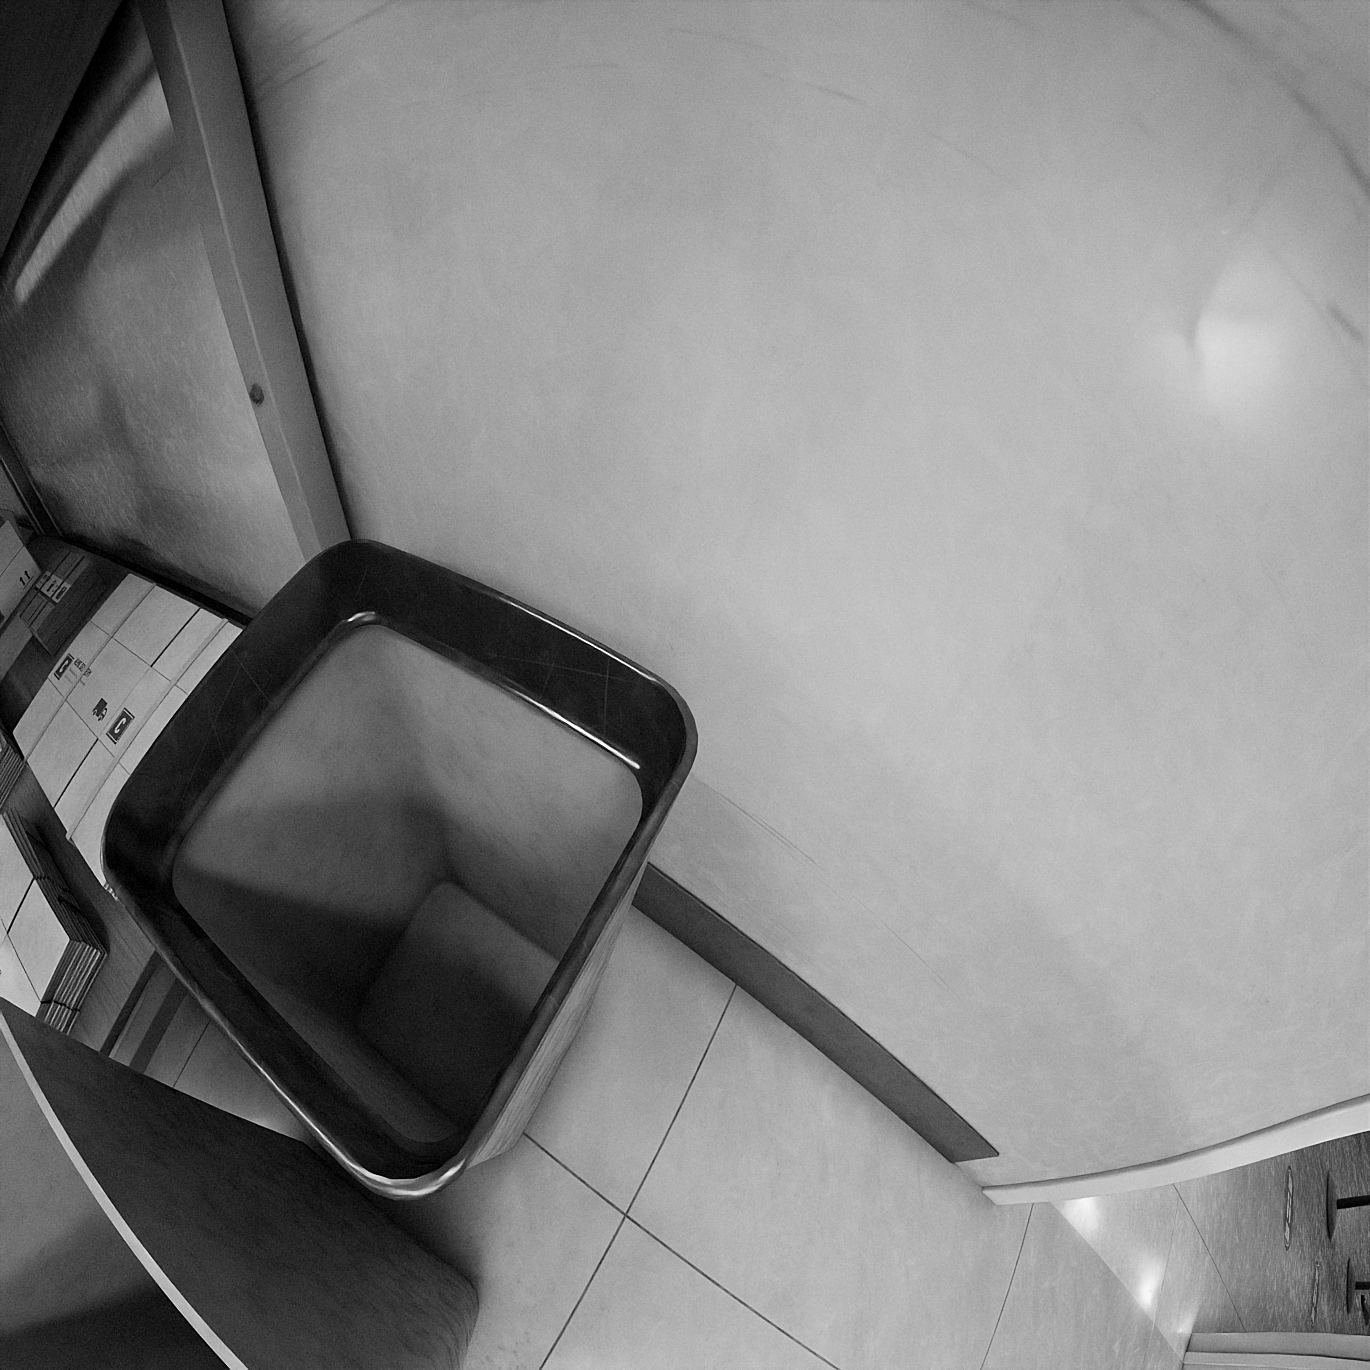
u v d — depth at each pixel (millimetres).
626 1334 560
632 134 88
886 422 154
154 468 501
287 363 263
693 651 346
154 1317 449
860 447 173
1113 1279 515
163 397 365
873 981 474
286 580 586
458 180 133
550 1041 324
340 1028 549
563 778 388
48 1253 294
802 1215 589
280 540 519
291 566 553
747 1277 573
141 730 508
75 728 523
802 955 529
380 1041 649
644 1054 644
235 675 300
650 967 672
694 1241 586
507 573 391
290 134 91
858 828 360
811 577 247
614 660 275
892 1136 609
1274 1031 107
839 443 179
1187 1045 201
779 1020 652
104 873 248
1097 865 216
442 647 346
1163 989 207
